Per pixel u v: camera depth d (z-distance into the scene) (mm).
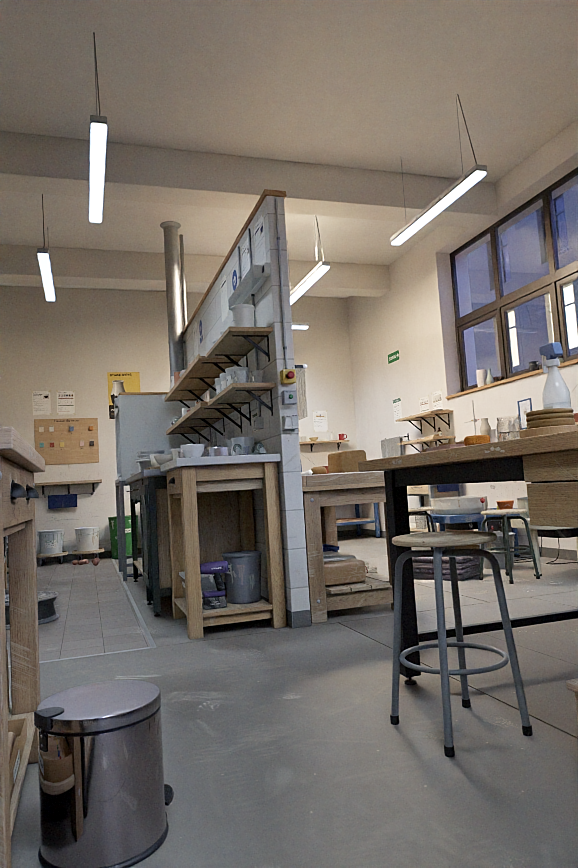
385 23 3714
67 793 1223
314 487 3363
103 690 1408
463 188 4401
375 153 5173
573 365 4966
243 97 4329
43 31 3610
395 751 1683
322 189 5271
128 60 3893
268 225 3406
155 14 3535
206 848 1279
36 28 3584
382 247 7253
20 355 7710
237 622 3464
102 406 7945
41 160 4601
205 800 1479
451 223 5893
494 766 1561
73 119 4459
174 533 3704
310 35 3774
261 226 3524
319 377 8876
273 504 3316
